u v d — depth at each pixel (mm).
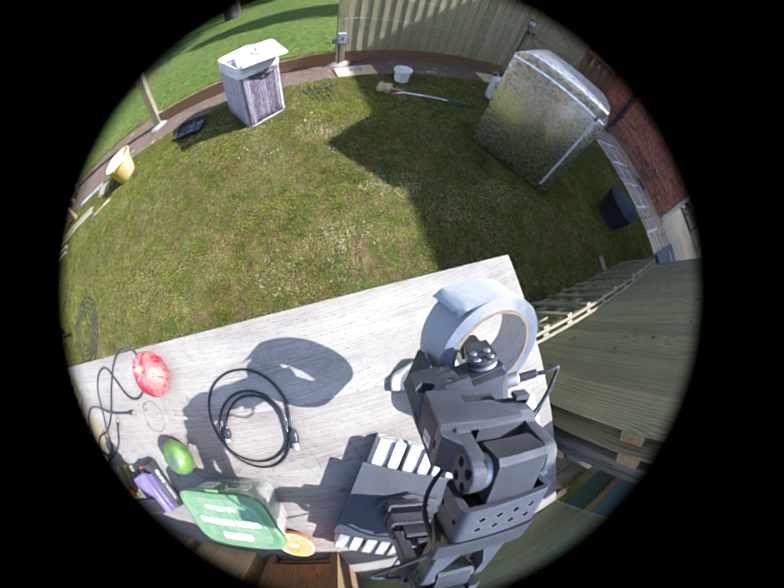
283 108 1627
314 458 375
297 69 1829
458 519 89
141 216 1298
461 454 108
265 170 1472
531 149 1408
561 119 1049
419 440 402
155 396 320
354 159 1550
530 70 908
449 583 92
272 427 381
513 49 1740
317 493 356
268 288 1297
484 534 86
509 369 257
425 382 180
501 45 1730
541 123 1187
